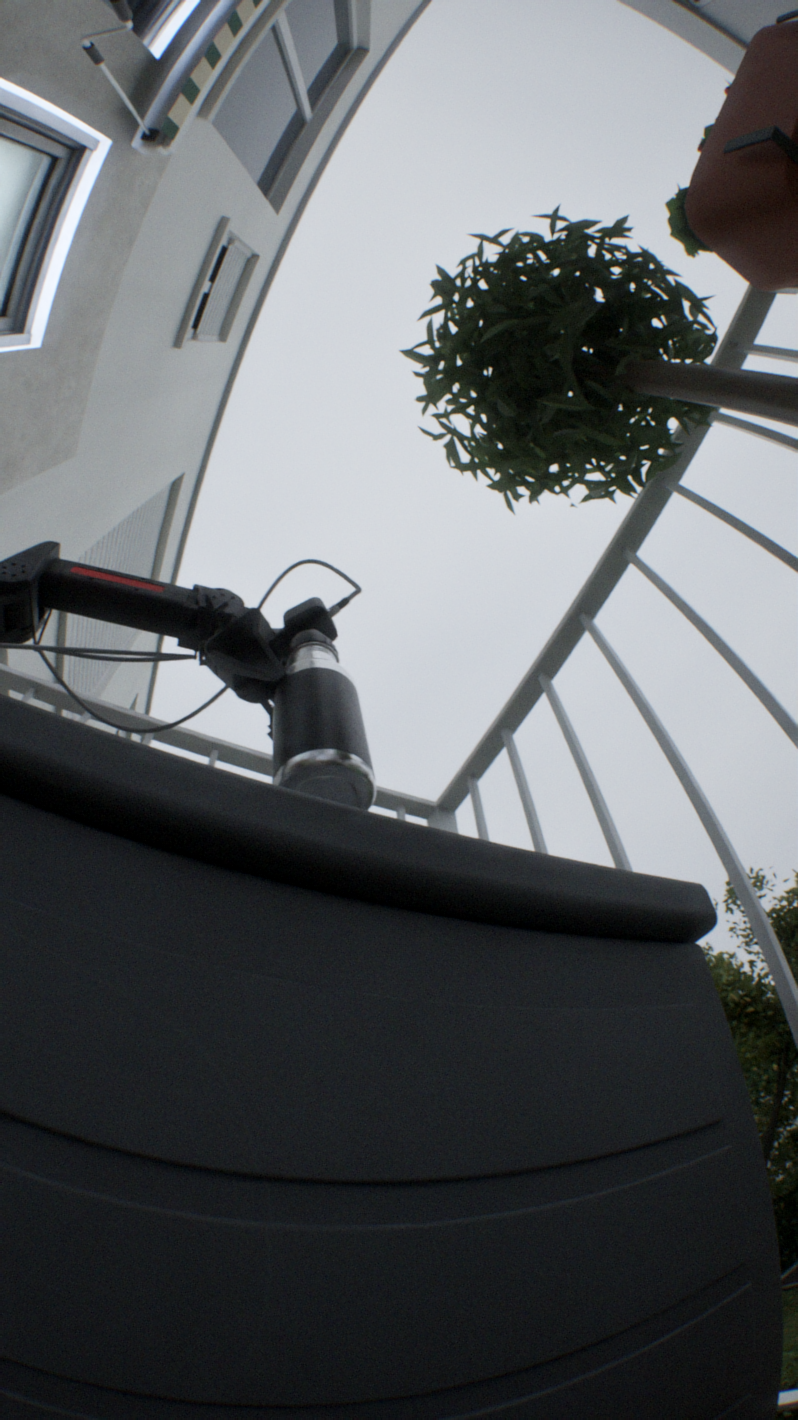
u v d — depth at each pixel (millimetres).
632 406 437
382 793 897
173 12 515
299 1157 101
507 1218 97
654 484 575
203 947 143
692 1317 59
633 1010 174
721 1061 164
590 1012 168
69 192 961
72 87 542
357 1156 105
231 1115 104
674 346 382
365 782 340
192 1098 104
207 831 165
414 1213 96
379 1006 146
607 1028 164
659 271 290
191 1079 108
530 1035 153
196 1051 115
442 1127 119
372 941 168
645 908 210
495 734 819
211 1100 106
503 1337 61
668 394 266
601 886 211
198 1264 67
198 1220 78
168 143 999
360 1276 75
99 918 135
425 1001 153
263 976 141
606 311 421
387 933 172
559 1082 141
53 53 370
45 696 774
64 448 1895
